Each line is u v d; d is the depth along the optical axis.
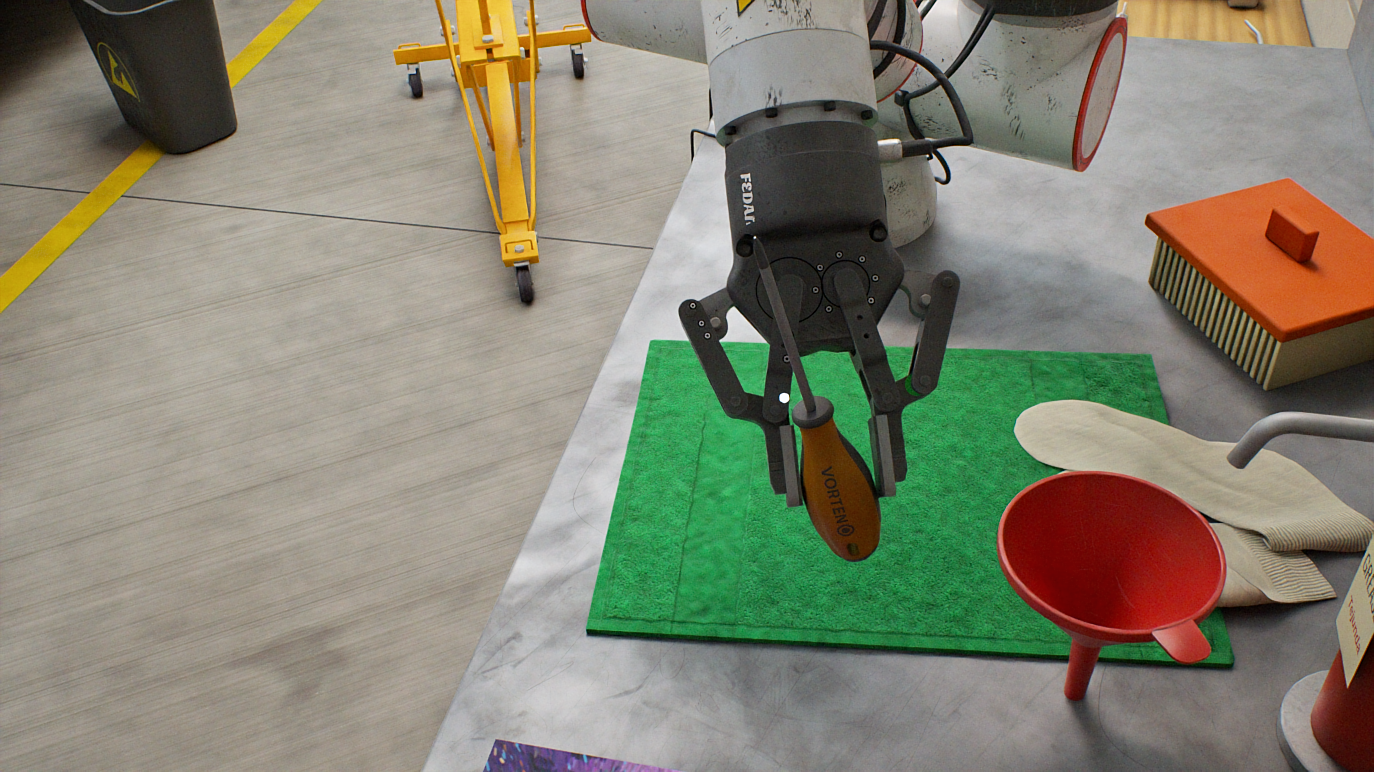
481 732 0.759
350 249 2.766
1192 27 1.613
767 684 0.775
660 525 0.872
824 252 0.614
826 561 0.841
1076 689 0.748
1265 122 1.238
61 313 2.640
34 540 2.157
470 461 2.251
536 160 3.009
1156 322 1.017
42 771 1.815
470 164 3.010
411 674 1.912
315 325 2.569
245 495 2.214
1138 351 0.992
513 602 0.833
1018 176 1.187
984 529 0.856
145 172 3.052
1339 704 0.687
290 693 1.896
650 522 0.875
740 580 0.832
